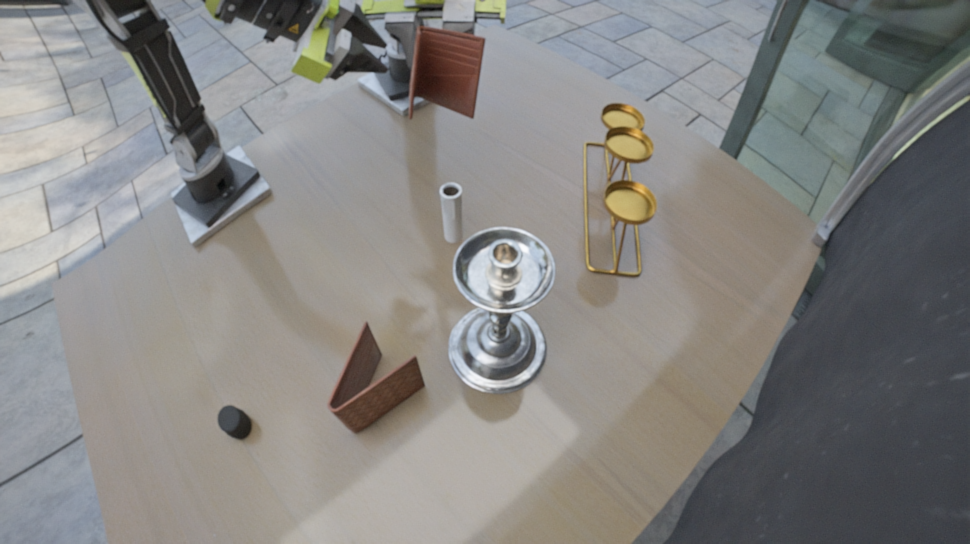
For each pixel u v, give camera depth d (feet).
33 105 8.591
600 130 2.828
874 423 0.694
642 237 2.336
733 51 9.821
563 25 9.752
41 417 4.305
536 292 1.458
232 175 2.404
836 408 0.915
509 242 1.429
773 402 1.617
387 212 2.401
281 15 1.174
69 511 3.755
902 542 0.532
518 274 1.484
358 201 2.445
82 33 11.246
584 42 9.271
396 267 2.204
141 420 1.670
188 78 1.783
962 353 0.641
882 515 0.582
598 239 2.321
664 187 2.553
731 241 2.339
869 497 0.620
